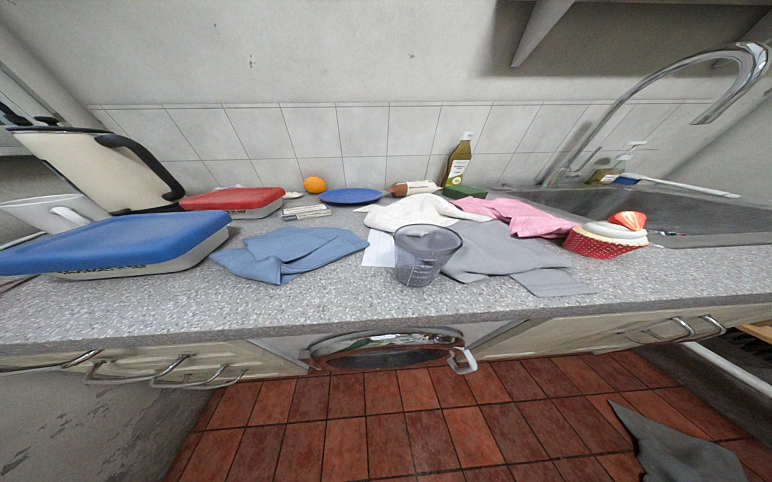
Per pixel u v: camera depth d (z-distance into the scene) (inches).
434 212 14.50
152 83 15.90
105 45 14.13
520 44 15.46
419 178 24.27
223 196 14.94
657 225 20.47
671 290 7.03
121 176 13.51
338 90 17.10
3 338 5.73
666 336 22.12
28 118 14.24
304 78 16.32
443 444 22.40
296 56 15.26
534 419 24.24
